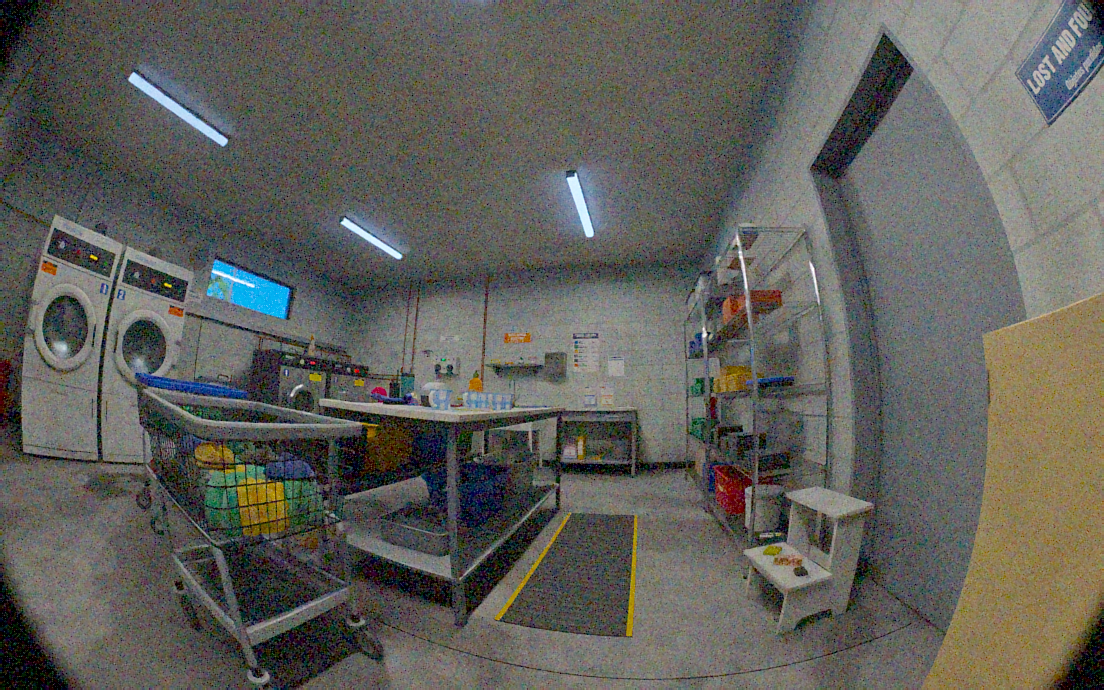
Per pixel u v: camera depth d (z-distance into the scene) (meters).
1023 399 0.190
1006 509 0.172
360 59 1.530
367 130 2.189
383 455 1.804
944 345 0.737
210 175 2.166
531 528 2.223
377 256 4.637
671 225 3.794
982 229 0.508
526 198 3.335
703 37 1.454
